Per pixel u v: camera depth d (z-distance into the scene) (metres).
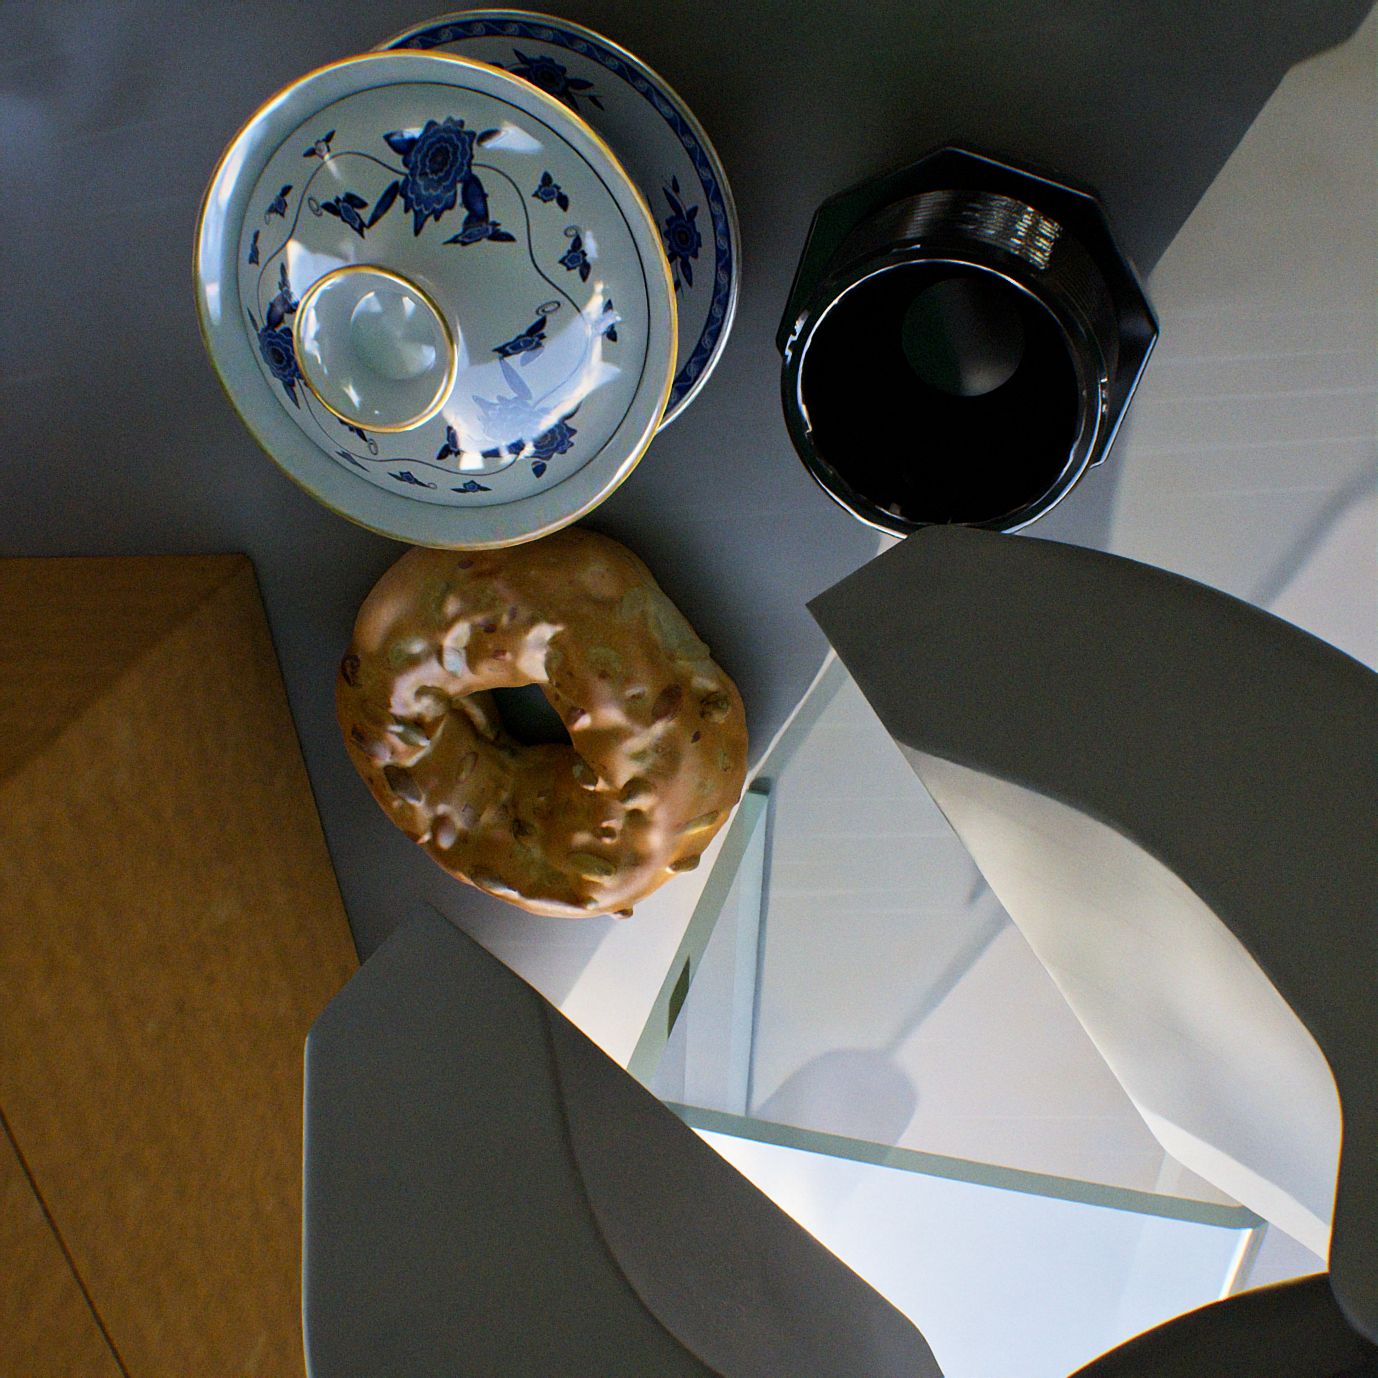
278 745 0.373
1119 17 0.262
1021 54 0.270
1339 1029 0.080
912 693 0.118
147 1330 0.321
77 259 0.336
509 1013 0.117
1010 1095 0.381
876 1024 0.380
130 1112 0.317
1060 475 0.237
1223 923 0.088
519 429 0.260
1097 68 0.267
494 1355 0.094
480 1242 0.101
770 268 0.300
